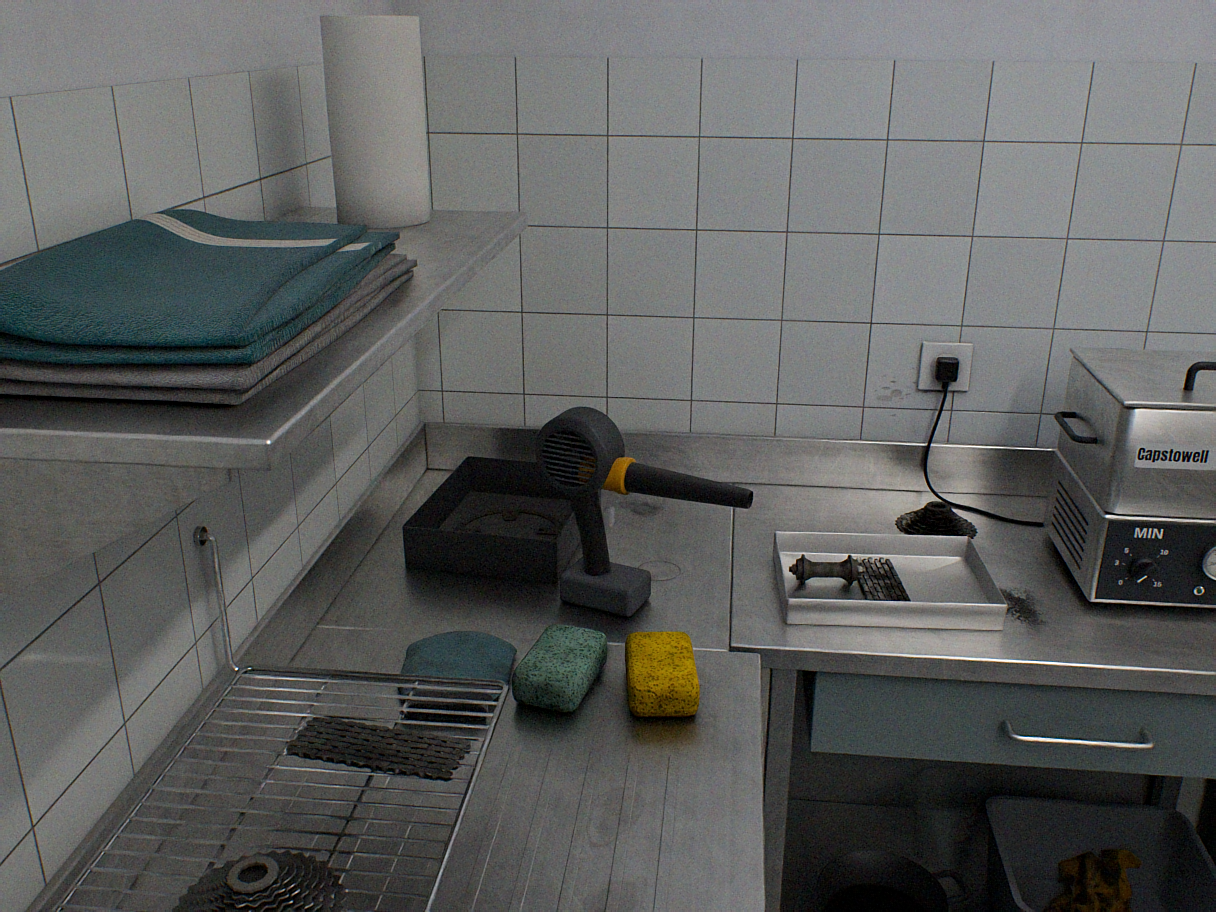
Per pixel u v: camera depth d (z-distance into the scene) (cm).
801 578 164.6
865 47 175.9
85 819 101.5
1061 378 190.9
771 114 180.4
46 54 91.9
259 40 132.1
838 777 225.5
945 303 188.4
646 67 179.8
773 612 158.9
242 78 126.7
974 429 195.8
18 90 88.5
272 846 99.0
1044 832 201.4
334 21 123.6
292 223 106.1
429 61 183.0
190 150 115.4
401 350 192.6
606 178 186.9
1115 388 153.1
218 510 125.5
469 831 115.8
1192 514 152.6
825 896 196.0
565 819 117.6
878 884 200.9
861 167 181.9
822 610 154.7
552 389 201.4
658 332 195.5
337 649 149.0
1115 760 153.3
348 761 109.3
